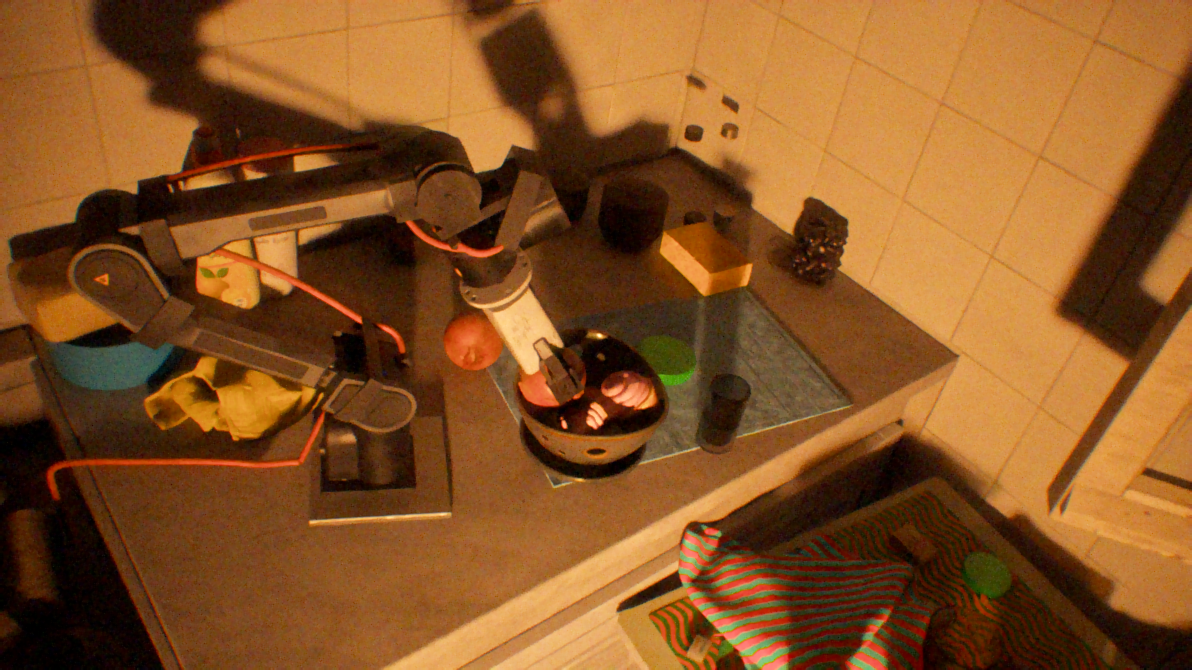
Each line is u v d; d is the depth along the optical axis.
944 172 1.282
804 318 1.375
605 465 1.085
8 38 0.943
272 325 0.878
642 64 1.525
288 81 1.162
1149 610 1.230
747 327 1.335
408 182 0.791
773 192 1.543
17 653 0.875
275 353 0.865
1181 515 0.872
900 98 1.302
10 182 1.025
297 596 0.907
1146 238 1.094
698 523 1.222
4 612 0.893
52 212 1.073
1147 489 0.874
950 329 1.350
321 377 0.905
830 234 1.390
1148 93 1.045
